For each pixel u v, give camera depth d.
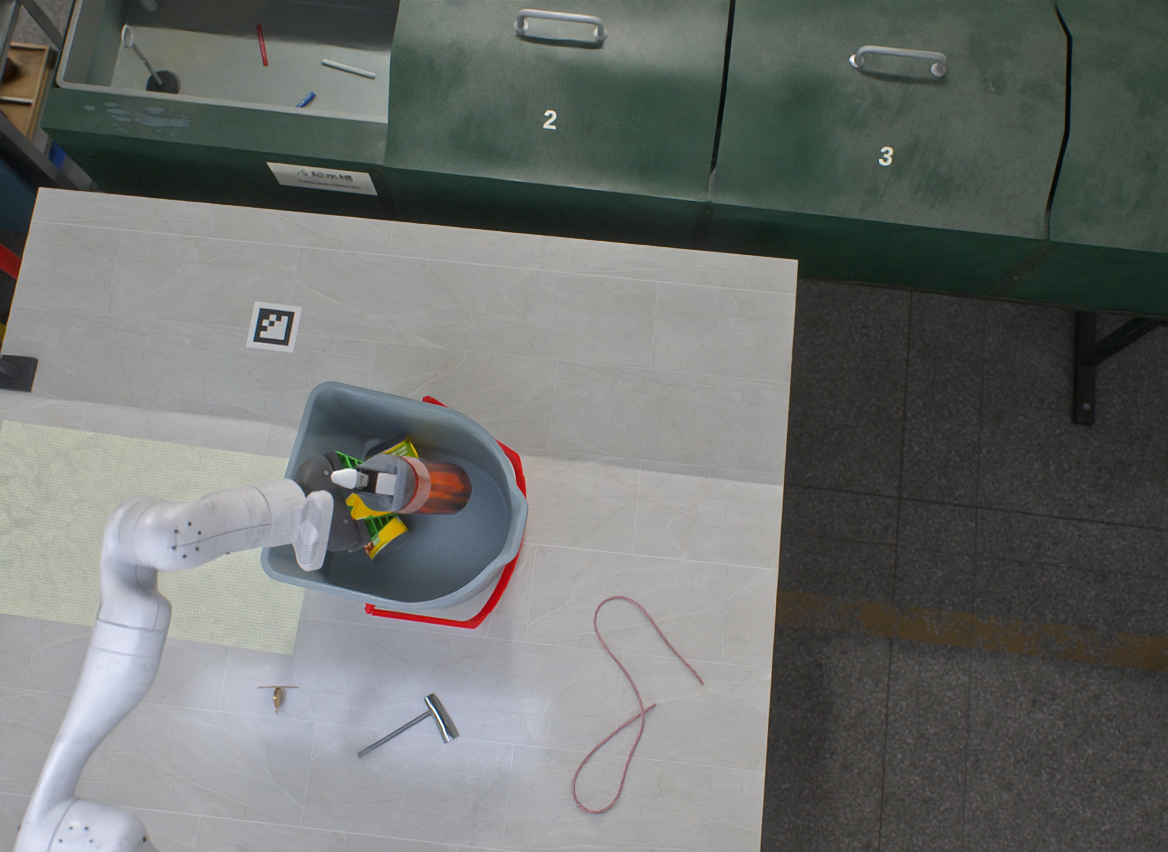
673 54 1.890
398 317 1.913
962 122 1.857
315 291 1.926
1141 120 1.853
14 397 1.887
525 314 1.912
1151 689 2.591
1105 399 2.751
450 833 1.720
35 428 1.874
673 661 1.776
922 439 2.733
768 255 2.109
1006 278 2.071
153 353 1.903
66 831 1.041
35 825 1.041
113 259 1.943
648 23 1.904
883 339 2.793
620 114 1.896
